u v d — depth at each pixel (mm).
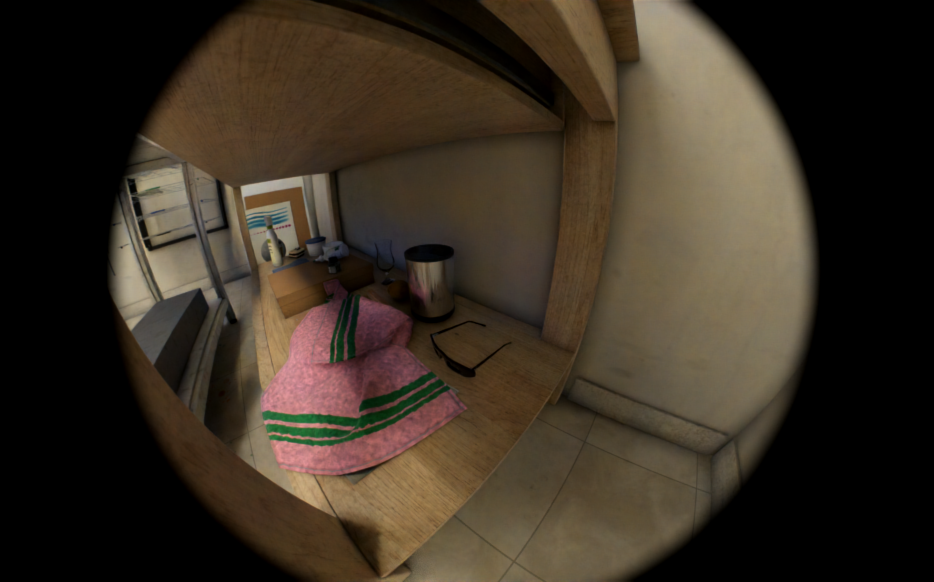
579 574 157
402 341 473
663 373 351
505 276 573
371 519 162
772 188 154
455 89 184
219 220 1061
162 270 788
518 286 555
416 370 392
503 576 174
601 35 153
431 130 370
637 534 190
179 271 888
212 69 62
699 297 281
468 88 181
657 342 352
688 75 184
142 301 681
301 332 441
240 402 431
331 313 530
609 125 274
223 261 1142
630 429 407
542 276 503
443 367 421
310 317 505
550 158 405
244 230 820
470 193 566
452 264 539
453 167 575
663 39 181
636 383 398
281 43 69
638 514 223
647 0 160
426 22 112
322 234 1637
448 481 218
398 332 499
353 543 129
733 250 223
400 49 106
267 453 328
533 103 236
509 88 195
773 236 169
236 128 161
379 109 226
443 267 510
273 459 320
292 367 361
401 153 698
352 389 337
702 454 280
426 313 542
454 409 325
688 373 311
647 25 184
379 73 136
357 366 398
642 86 242
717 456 245
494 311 609
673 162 258
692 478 243
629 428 411
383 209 869
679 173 257
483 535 244
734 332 239
